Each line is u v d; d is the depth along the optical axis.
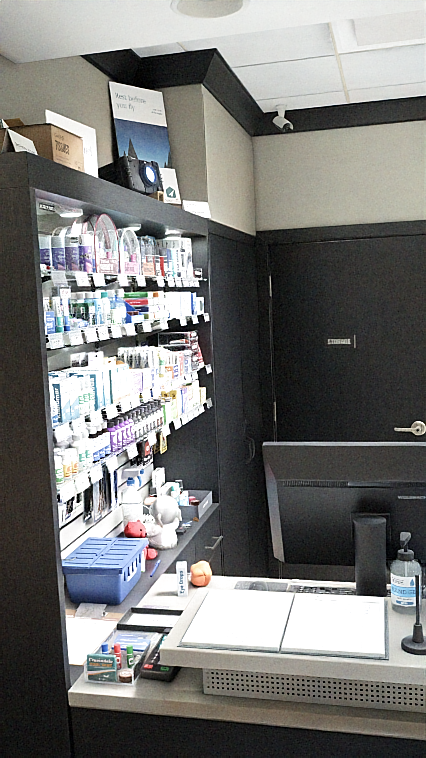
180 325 3.333
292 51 3.176
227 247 3.659
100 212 2.207
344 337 4.312
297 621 1.634
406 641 1.512
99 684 1.824
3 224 1.691
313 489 1.899
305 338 4.396
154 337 3.369
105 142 3.006
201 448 3.381
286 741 1.693
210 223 3.325
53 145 1.951
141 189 2.635
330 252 4.283
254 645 1.531
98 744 1.811
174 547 2.807
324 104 4.103
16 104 2.294
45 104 2.488
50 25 1.995
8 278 1.705
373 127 4.180
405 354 4.210
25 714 1.840
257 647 1.530
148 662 1.859
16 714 1.846
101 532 2.830
